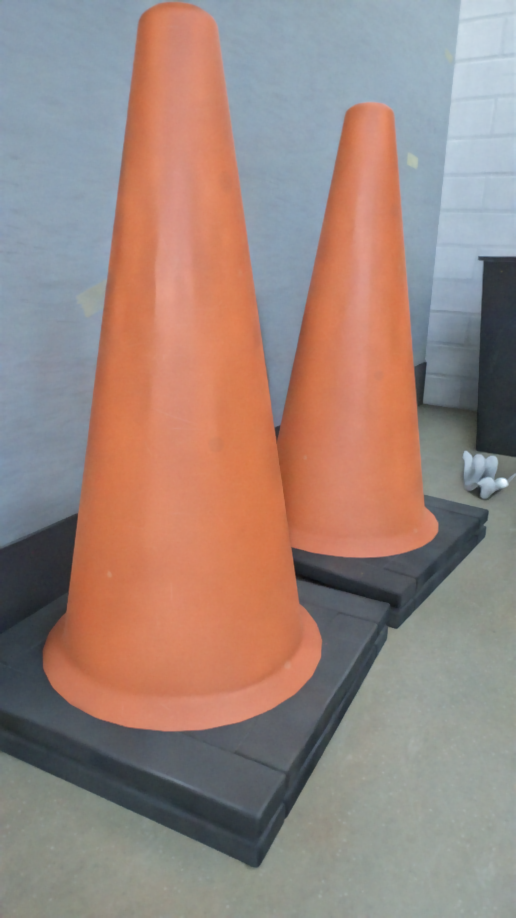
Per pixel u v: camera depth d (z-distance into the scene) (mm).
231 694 457
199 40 395
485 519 822
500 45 1311
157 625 443
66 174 550
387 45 1059
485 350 1144
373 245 661
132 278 417
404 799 437
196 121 400
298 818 421
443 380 1535
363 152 649
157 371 419
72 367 593
